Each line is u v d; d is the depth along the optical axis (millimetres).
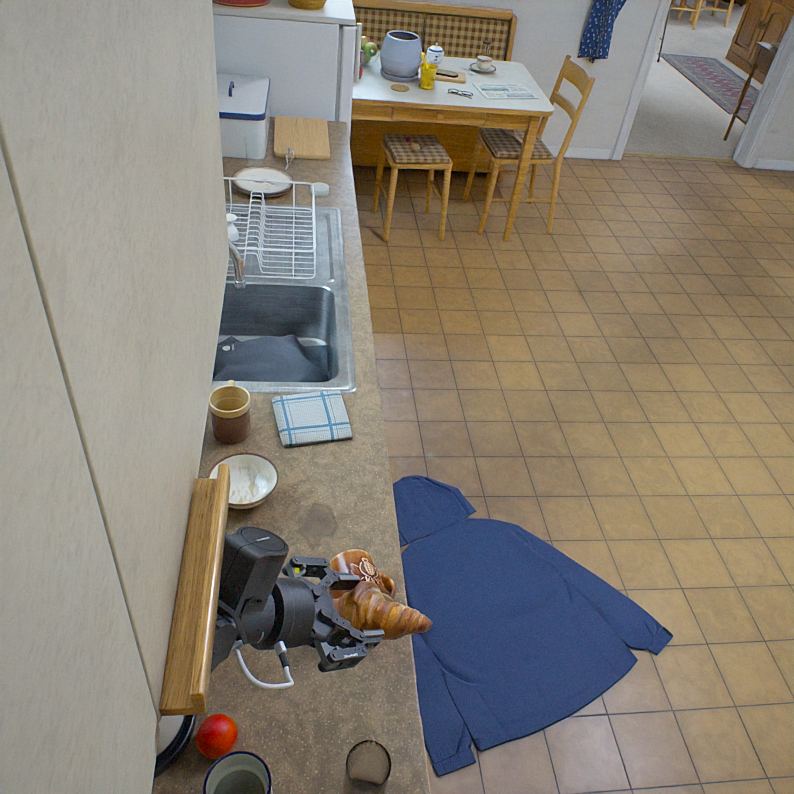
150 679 435
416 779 1005
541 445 2818
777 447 2958
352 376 1641
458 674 2055
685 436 2950
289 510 1334
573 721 1999
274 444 1457
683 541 2528
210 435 1458
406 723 1062
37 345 240
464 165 4554
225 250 859
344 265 2003
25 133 227
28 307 232
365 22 4294
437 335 3304
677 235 4315
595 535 2505
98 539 317
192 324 591
